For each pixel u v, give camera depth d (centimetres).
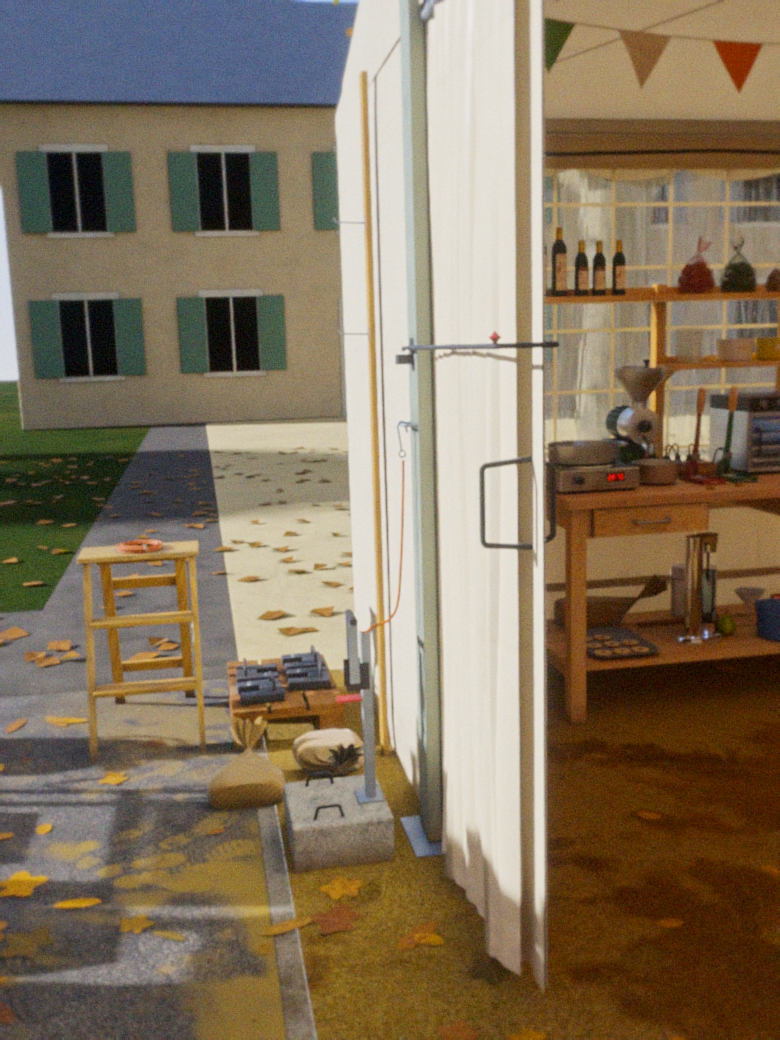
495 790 218.9
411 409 273.4
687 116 420.3
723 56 331.1
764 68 386.7
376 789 292.8
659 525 365.0
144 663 406.8
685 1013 212.1
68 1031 212.4
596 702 395.3
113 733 378.4
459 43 214.9
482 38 200.2
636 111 412.9
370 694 283.1
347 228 380.4
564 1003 216.5
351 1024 211.9
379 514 334.9
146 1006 219.7
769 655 446.6
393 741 354.0
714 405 427.3
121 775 339.9
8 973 233.0
